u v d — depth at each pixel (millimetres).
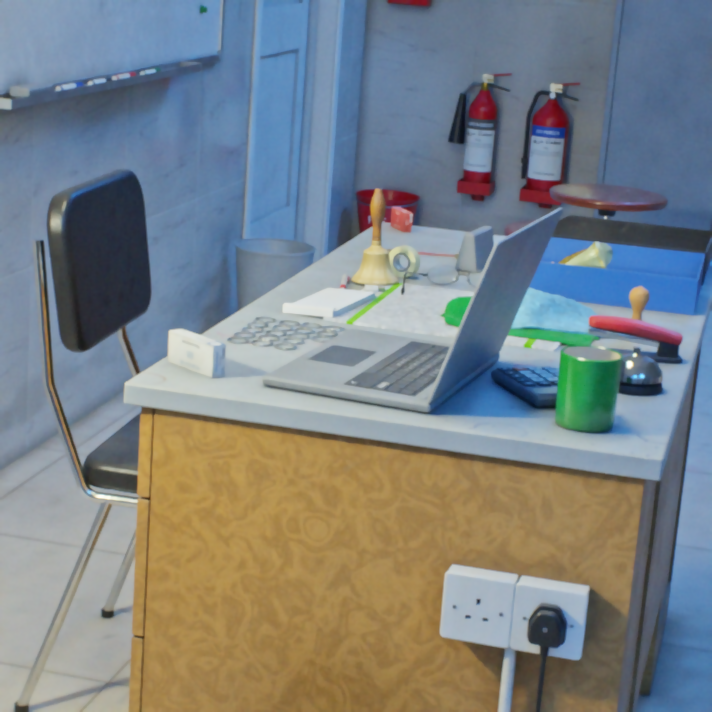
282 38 6389
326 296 2803
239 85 5623
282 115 6568
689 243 3403
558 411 2207
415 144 7199
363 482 2222
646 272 3163
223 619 2319
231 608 2312
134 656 2369
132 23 4616
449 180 7198
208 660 2339
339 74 6824
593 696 2212
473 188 7036
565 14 6923
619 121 6551
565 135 6912
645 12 6434
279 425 2223
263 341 2525
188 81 5148
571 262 2961
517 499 2175
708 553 4007
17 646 3248
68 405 4580
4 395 4182
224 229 5669
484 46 7033
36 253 2818
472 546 2205
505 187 7146
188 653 2344
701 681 3317
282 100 6542
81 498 4063
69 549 3743
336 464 2226
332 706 2308
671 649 3455
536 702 2179
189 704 2362
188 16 5025
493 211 7182
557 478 2156
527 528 2181
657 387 2393
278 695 2325
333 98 6751
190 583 2319
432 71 7110
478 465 2178
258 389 2277
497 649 2230
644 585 2592
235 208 5754
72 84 4195
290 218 6812
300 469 2240
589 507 2154
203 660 2341
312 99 6769
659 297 2917
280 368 2329
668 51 6446
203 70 5265
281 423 2221
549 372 2403
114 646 3279
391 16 7099
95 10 4365
